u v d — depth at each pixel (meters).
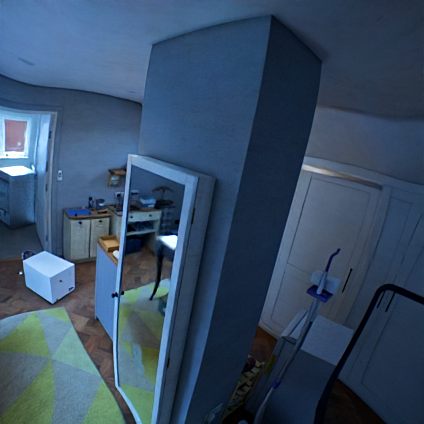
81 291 2.822
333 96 1.406
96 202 3.499
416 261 1.604
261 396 1.569
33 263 2.502
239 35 0.750
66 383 1.611
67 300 2.601
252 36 0.713
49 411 1.487
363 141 1.692
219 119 0.836
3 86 2.395
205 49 0.871
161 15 0.780
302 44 0.794
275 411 1.497
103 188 3.648
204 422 1.280
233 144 0.794
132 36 1.032
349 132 1.726
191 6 0.688
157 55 1.110
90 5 0.762
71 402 1.516
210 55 0.854
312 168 2.249
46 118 3.195
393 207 1.730
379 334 1.782
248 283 1.024
